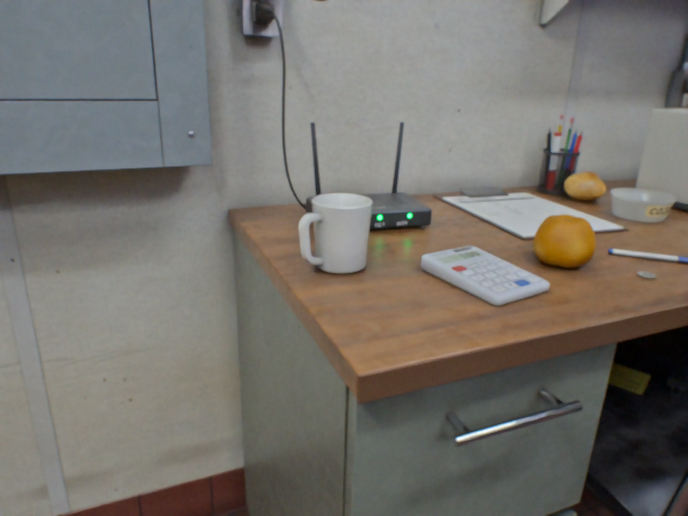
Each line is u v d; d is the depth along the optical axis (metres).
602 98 1.292
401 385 0.492
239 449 1.200
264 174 1.015
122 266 0.965
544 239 0.731
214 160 0.969
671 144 1.082
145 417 1.081
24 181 0.859
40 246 0.899
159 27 0.739
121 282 0.974
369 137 1.078
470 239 0.860
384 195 0.978
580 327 0.572
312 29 0.963
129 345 1.018
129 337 1.013
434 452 0.572
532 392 0.605
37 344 0.950
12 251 0.883
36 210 0.879
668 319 0.630
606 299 0.643
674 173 1.084
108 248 0.945
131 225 0.948
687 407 0.918
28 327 0.933
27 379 0.961
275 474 0.881
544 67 1.194
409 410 0.536
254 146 0.990
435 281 0.684
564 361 0.610
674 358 1.157
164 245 0.983
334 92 1.018
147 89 0.758
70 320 0.959
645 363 1.054
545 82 1.208
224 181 0.989
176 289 1.020
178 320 1.042
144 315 1.011
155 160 0.794
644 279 0.711
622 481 0.760
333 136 1.046
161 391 1.077
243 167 0.995
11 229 0.872
